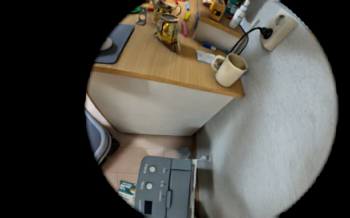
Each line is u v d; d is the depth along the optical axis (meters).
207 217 0.600
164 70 0.327
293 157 0.256
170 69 0.339
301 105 0.256
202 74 0.389
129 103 0.433
